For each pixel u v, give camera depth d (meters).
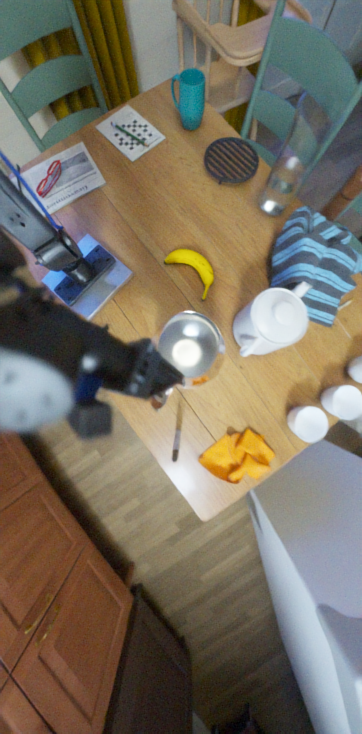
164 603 1.085
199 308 0.435
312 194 1.250
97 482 1.135
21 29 0.414
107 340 0.171
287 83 1.192
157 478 1.136
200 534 1.113
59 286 0.412
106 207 0.452
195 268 0.441
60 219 0.451
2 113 0.647
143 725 0.622
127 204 0.452
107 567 0.897
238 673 1.053
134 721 0.611
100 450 1.147
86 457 1.144
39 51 0.505
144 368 0.184
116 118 0.465
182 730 0.703
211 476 0.412
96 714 0.521
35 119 0.713
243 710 1.036
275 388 0.423
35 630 0.551
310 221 0.359
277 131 0.527
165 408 0.421
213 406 0.421
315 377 0.425
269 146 1.275
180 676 0.856
